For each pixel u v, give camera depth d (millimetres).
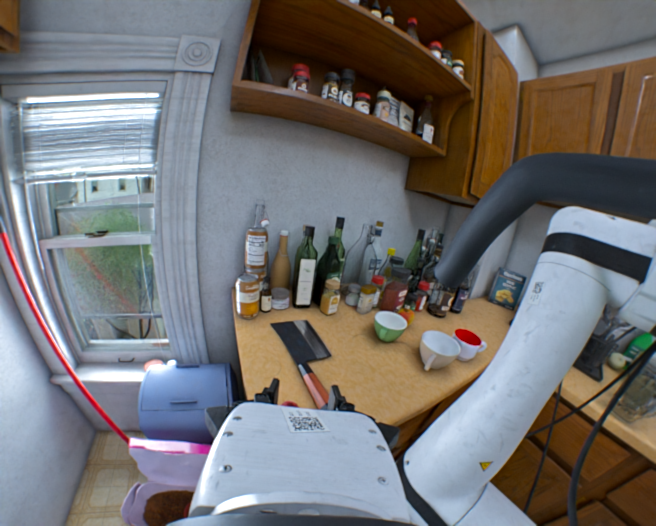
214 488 53
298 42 448
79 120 342
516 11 399
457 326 713
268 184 685
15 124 241
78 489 415
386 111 552
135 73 356
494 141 605
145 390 510
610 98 308
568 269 151
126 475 575
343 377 445
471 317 796
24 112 248
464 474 169
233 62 465
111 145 426
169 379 578
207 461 68
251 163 635
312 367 463
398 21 508
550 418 411
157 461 373
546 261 182
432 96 636
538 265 199
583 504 241
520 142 683
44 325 371
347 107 493
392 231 975
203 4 330
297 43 454
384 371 475
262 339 527
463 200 869
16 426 283
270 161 656
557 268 164
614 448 226
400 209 946
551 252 177
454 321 748
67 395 563
